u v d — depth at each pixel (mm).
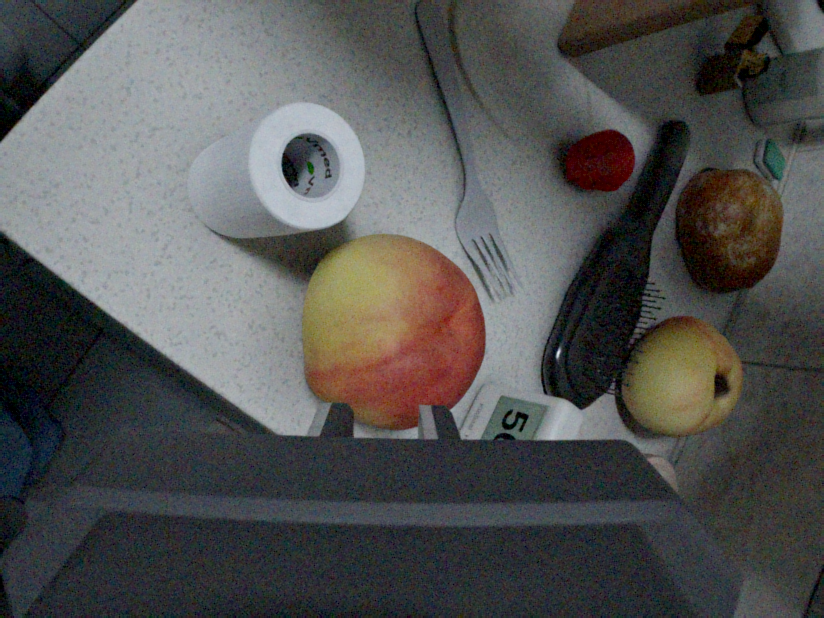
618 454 103
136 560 74
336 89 299
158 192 255
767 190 438
